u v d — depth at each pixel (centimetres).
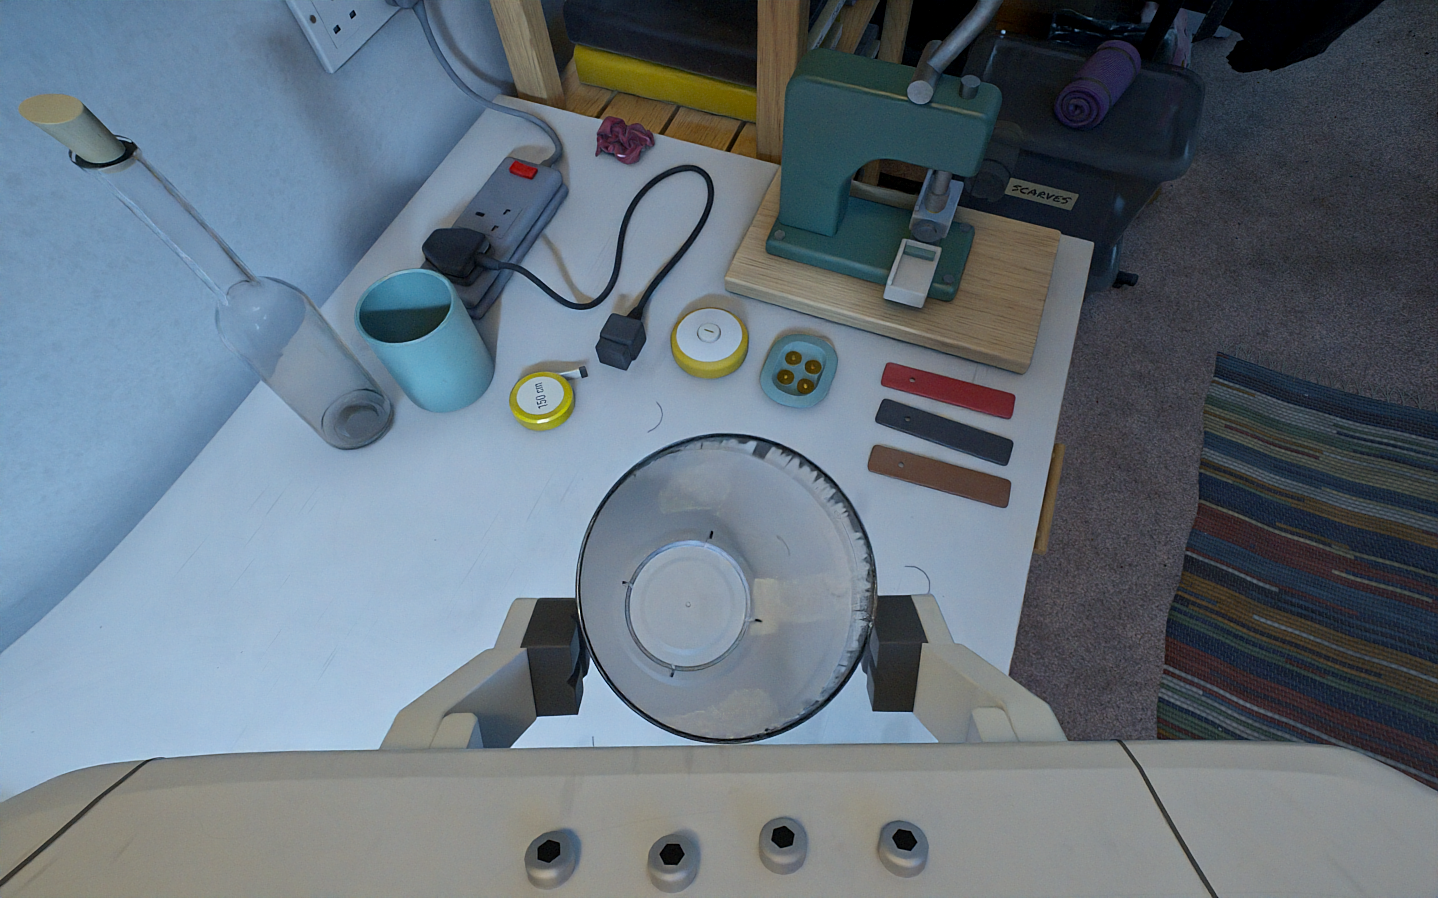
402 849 9.3
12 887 9.4
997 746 10.8
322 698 51.0
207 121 55.2
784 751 10.7
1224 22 128.4
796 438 60.5
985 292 64.9
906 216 67.1
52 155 48.2
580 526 57.0
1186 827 9.6
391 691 51.2
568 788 10.1
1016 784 10.2
